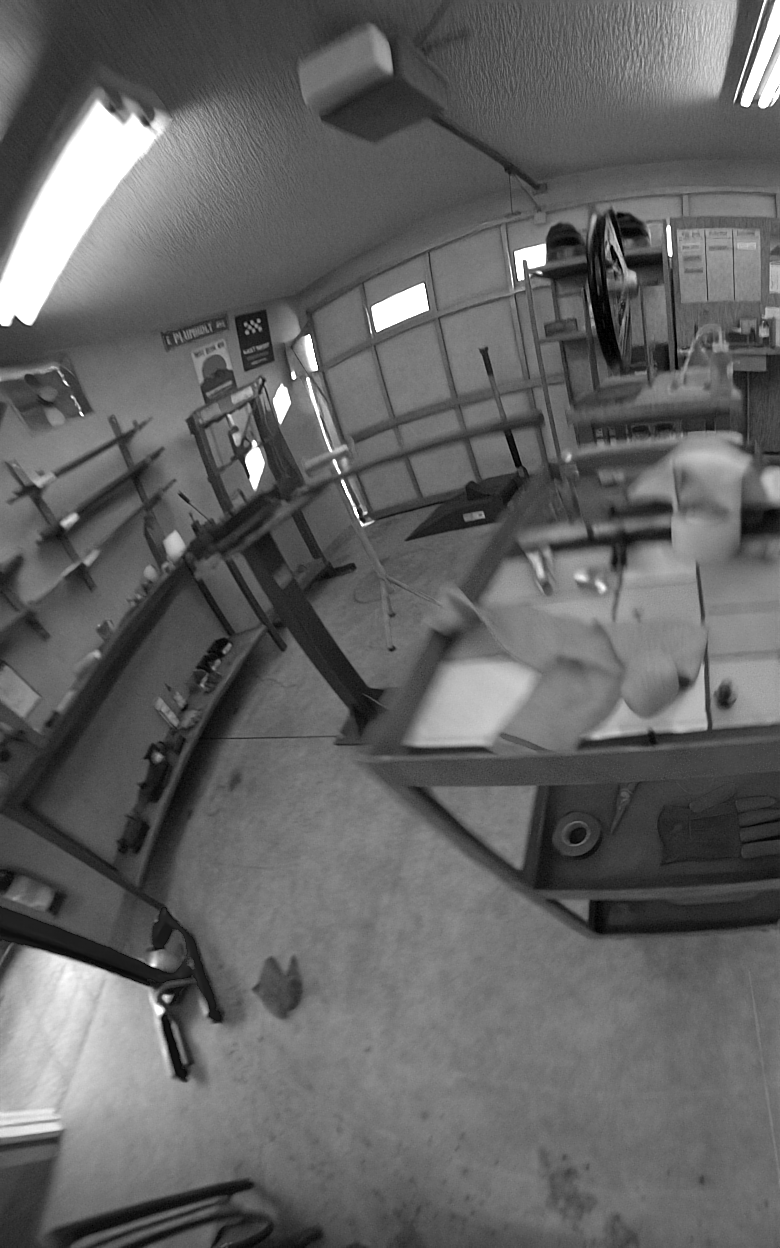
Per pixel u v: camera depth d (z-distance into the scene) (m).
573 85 0.433
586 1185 0.476
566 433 2.808
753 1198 0.464
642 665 0.325
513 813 1.153
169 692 1.108
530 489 0.676
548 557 0.517
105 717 0.597
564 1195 0.446
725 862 0.596
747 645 0.408
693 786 0.687
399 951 0.838
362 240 1.155
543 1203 0.418
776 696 0.362
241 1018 0.509
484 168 0.947
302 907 0.865
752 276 1.984
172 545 0.914
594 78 0.414
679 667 0.369
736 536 0.501
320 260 1.069
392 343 1.997
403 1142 0.450
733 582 0.483
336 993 0.707
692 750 0.286
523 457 2.895
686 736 0.338
